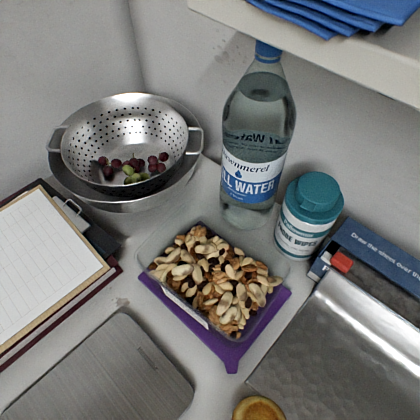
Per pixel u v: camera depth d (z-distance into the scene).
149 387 0.448
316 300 0.532
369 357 0.486
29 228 0.552
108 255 0.536
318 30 0.178
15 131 0.621
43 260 0.519
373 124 0.463
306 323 0.513
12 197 0.602
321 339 0.500
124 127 0.670
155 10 0.613
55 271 0.509
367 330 0.500
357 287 0.478
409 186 0.486
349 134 0.499
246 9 0.212
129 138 0.679
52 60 0.600
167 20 0.609
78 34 0.610
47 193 0.594
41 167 0.710
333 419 0.442
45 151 0.695
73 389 0.446
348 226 0.512
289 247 0.545
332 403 0.453
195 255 0.514
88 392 0.444
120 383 0.450
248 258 0.512
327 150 0.548
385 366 0.479
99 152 0.653
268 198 0.537
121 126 0.669
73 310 0.521
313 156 0.577
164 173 0.538
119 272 0.558
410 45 0.175
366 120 0.466
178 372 0.458
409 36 0.181
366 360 0.483
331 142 0.532
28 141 0.653
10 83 0.567
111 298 0.536
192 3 0.239
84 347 0.476
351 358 0.485
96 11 0.612
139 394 0.443
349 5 0.163
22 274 0.507
